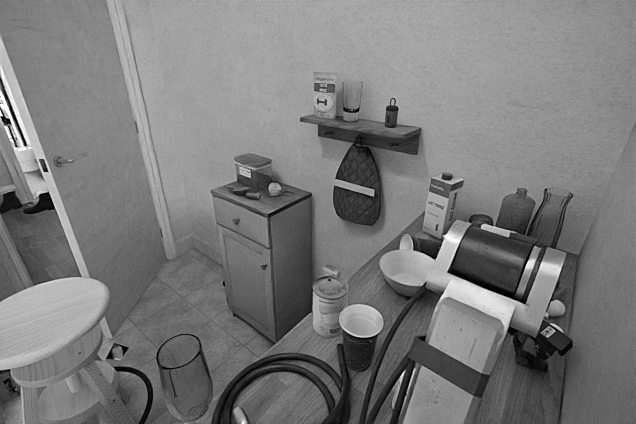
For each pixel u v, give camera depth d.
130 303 1.967
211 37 1.675
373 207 1.329
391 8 1.075
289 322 1.741
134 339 1.793
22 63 1.232
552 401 0.563
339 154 1.411
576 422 0.450
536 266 0.265
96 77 1.663
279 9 1.354
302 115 1.468
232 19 1.540
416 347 0.275
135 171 2.034
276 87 1.510
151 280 2.231
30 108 1.267
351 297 0.797
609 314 0.472
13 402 1.466
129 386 1.542
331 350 0.655
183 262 2.451
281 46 1.412
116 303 1.824
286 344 0.668
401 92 1.148
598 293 0.577
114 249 1.809
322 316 0.662
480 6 0.923
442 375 0.261
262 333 1.833
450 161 1.122
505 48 0.920
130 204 1.974
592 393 0.426
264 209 1.396
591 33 0.802
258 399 0.561
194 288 2.183
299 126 1.501
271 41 1.437
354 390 0.578
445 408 0.263
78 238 1.527
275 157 1.676
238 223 1.528
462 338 0.256
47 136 1.349
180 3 1.739
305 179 1.593
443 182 0.984
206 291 2.157
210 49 1.711
